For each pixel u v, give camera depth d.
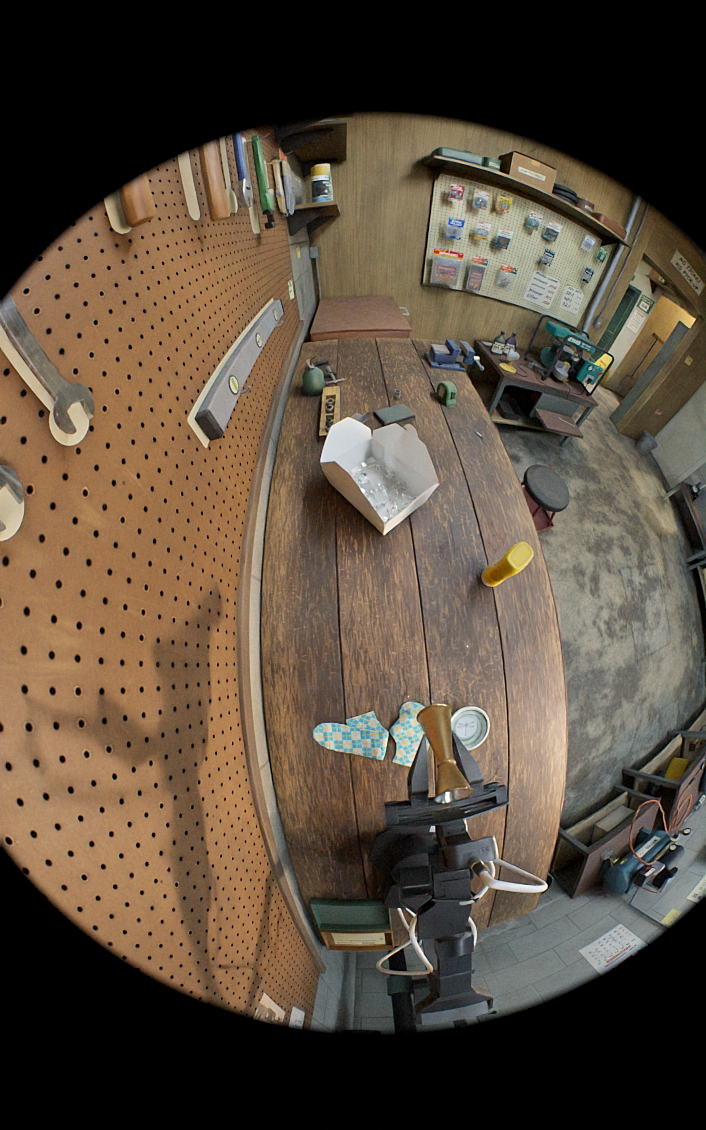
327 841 0.376
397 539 0.592
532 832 0.364
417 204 0.420
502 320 1.260
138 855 0.065
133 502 0.177
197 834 0.153
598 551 1.598
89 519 0.123
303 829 0.384
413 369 0.824
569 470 1.837
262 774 0.395
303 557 0.576
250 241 0.206
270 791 0.403
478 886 0.309
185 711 0.225
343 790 0.423
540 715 0.470
